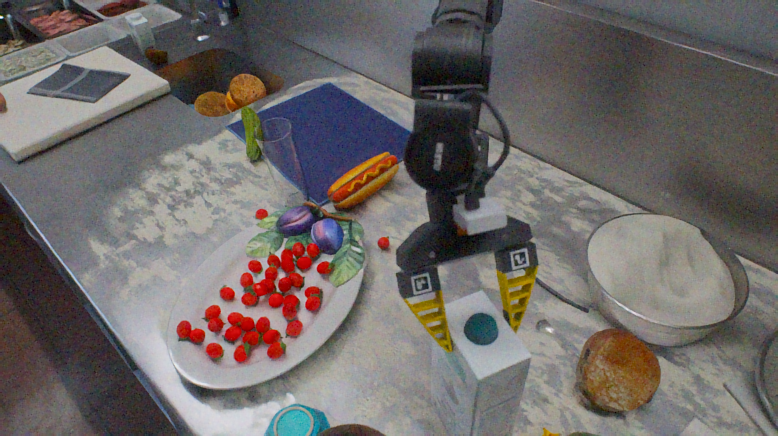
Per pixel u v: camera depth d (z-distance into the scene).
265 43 1.508
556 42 0.928
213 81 1.547
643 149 0.912
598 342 0.669
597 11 0.879
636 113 0.889
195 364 0.736
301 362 0.761
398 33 1.191
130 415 1.680
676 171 0.890
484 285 0.853
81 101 1.250
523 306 0.566
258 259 0.894
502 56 1.024
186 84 1.493
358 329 0.799
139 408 1.697
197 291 0.830
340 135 1.158
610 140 0.949
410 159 0.452
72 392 1.744
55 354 1.853
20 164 1.128
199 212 0.998
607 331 0.677
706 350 0.753
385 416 0.699
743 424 0.674
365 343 0.780
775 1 0.714
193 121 1.226
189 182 1.064
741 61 0.744
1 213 2.407
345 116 1.212
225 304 0.828
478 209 0.476
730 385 0.703
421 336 0.787
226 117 1.234
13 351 1.865
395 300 0.835
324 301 0.824
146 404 1.707
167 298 0.852
